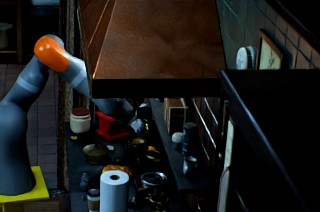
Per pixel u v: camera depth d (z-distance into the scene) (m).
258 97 1.437
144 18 2.801
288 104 1.412
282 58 2.047
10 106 3.583
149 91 2.684
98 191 3.265
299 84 1.513
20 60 7.437
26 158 3.679
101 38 2.774
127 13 2.802
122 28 2.763
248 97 1.434
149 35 2.763
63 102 4.934
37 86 3.527
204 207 2.953
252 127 1.334
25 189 3.687
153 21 2.799
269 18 2.208
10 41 7.439
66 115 4.950
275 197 1.604
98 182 3.551
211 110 2.916
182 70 2.701
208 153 2.985
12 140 3.548
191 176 2.928
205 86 2.710
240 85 1.491
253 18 2.378
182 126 3.260
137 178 3.502
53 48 3.434
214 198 2.848
